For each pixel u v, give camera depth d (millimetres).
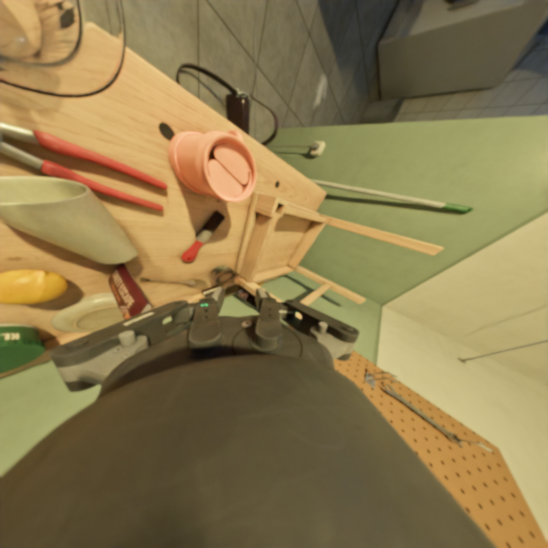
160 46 499
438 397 432
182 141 173
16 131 114
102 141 148
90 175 159
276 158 291
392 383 415
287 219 443
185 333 63
